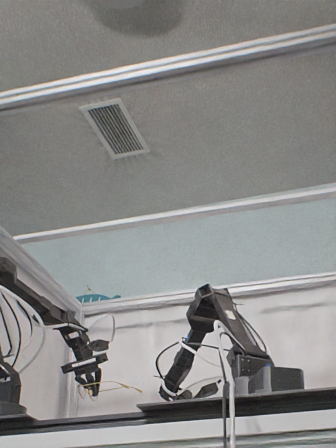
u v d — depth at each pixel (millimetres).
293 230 2976
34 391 2298
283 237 2976
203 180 2978
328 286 2498
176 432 1094
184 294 2586
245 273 2955
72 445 1130
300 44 1376
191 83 2403
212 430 1080
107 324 2666
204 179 2971
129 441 1108
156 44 2227
